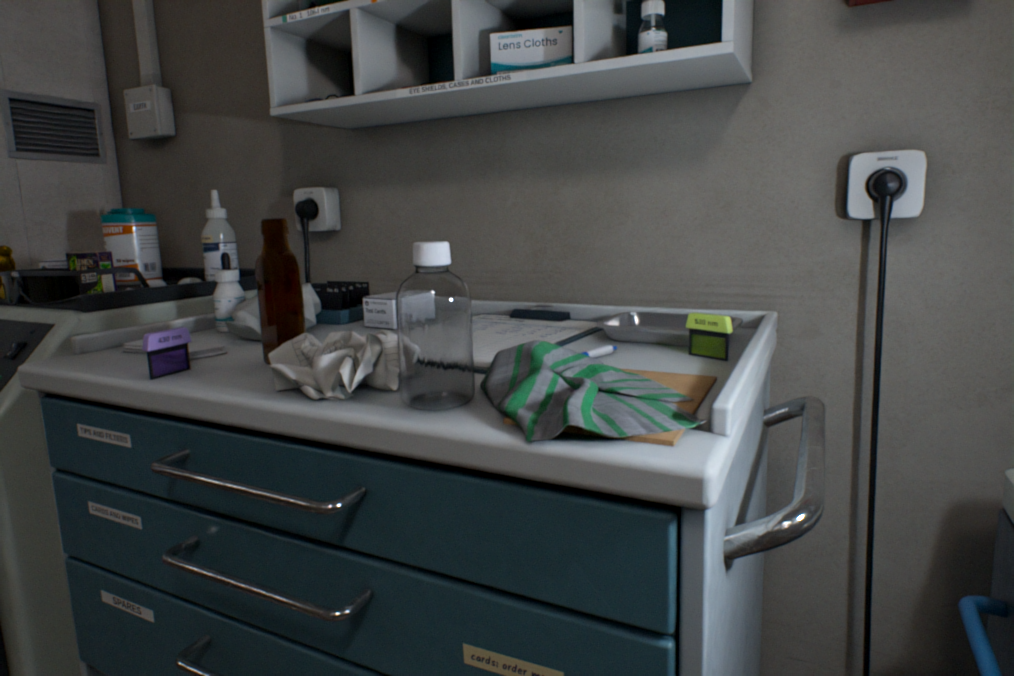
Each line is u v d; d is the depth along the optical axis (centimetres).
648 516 39.9
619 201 93.0
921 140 75.4
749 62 79.5
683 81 80.2
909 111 75.5
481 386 53.7
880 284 74.7
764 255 85.2
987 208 73.6
